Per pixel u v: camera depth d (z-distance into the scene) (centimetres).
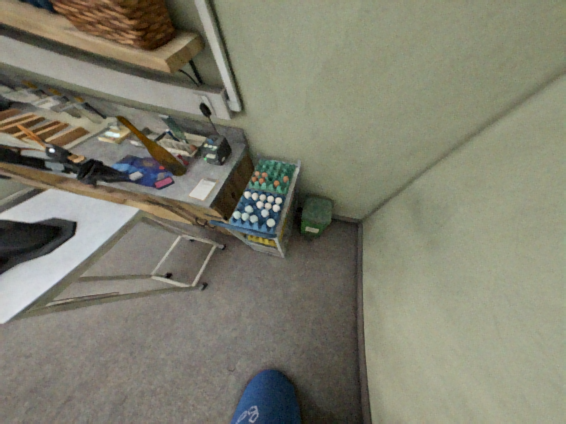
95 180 71.8
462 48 50.9
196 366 114.3
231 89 70.3
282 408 83.7
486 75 54.7
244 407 84.5
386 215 112.0
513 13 47.0
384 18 48.5
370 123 70.4
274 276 140.0
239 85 71.3
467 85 56.6
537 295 44.8
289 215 120.4
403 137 72.8
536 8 46.6
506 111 61.4
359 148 82.3
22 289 57.3
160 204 103.9
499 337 49.1
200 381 110.8
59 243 63.6
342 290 131.8
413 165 84.5
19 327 136.5
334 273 138.8
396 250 92.5
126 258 156.7
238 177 100.8
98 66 81.0
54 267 60.2
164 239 164.9
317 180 115.2
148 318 130.5
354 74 58.1
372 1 47.0
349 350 113.4
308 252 149.7
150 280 144.8
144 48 53.3
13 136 95.0
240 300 131.8
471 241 57.9
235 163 91.1
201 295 135.6
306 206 119.3
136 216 71.3
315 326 120.4
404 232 89.3
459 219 63.1
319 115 72.5
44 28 57.8
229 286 137.8
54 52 83.9
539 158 50.8
